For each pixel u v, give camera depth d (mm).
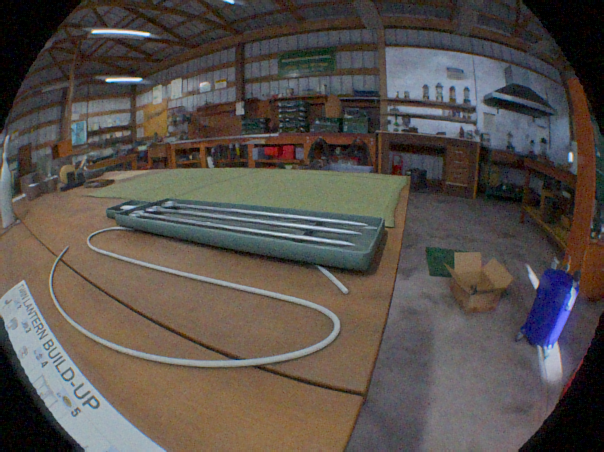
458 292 1547
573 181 1405
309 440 93
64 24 2373
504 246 2263
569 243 1287
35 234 336
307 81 5323
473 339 1191
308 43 5040
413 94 4507
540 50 2171
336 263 233
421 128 4661
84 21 3170
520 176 4200
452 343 1199
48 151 4777
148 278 228
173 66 6419
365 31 4519
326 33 4812
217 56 5857
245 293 211
